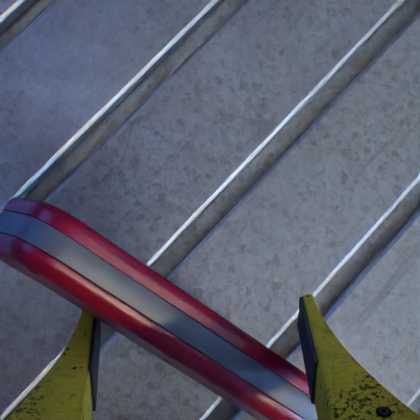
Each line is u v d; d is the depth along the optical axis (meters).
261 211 0.383
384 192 0.390
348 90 0.397
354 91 0.397
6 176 0.375
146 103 0.386
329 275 0.381
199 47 0.394
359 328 0.378
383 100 0.397
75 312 0.368
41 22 0.388
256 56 0.395
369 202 0.388
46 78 0.384
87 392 0.281
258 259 0.379
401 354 0.378
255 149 0.388
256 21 0.398
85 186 0.377
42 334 0.365
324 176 0.389
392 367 0.377
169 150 0.384
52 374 0.284
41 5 0.402
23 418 0.267
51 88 0.383
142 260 0.374
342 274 0.394
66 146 0.380
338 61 0.399
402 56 0.402
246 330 0.373
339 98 0.396
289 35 0.398
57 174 0.389
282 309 0.376
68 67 0.386
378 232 0.399
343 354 0.292
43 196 0.387
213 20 0.409
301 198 0.386
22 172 0.376
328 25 0.401
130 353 0.367
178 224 0.378
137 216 0.377
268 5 0.400
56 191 0.376
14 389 0.360
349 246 0.384
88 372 0.287
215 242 0.379
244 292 0.376
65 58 0.386
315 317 0.309
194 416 0.365
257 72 0.394
